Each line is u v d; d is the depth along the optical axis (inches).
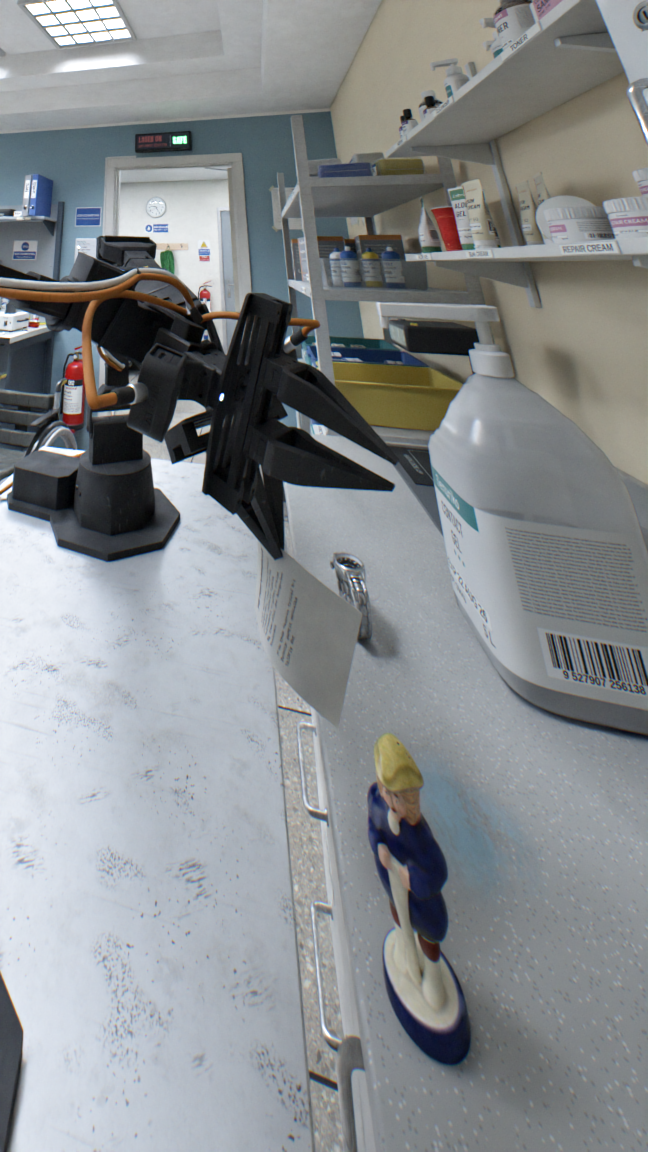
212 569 23.00
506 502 18.85
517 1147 8.52
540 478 18.82
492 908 11.69
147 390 10.99
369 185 52.83
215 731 15.01
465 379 54.56
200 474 33.41
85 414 115.52
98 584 21.82
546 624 17.37
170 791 13.29
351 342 78.08
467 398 22.07
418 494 32.54
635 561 17.38
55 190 139.55
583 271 33.72
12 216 128.17
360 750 15.47
